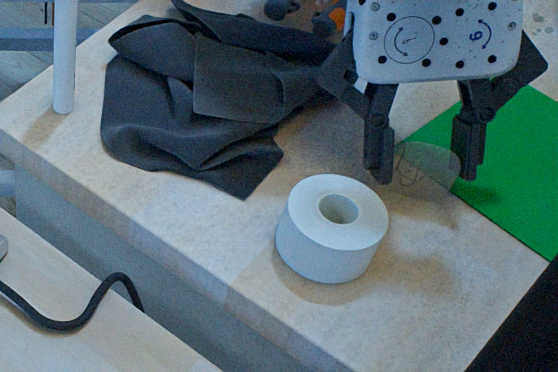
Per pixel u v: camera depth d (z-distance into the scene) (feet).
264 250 1.939
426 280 1.896
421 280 1.895
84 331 1.836
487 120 1.891
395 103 2.246
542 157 2.126
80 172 2.078
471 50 1.817
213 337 2.074
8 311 1.864
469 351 1.786
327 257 1.816
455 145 1.973
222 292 1.914
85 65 2.321
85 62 2.328
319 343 1.791
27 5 6.443
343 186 1.893
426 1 1.786
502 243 1.964
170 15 2.460
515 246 1.959
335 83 1.913
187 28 2.338
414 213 2.015
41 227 2.354
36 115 2.198
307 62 2.299
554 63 2.353
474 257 1.937
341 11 2.335
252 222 1.989
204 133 2.094
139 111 2.207
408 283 1.890
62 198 2.184
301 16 2.466
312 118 2.207
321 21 2.307
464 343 1.797
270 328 1.868
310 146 2.145
